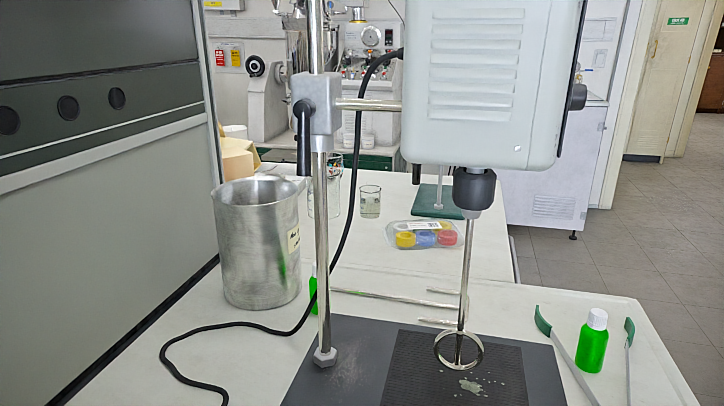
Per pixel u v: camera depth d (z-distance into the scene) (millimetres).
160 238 720
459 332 544
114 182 617
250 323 699
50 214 528
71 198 553
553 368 599
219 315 731
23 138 486
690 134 5900
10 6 463
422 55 406
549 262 2752
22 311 506
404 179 1368
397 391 556
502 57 391
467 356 615
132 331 682
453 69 404
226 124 4019
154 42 666
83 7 545
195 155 792
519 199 2988
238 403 564
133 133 639
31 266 511
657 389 593
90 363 606
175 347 660
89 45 557
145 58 650
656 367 631
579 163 2827
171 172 732
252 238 692
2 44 458
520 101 402
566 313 742
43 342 535
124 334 662
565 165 2850
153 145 685
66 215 548
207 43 791
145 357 641
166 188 723
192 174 788
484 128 417
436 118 423
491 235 1011
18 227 492
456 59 399
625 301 773
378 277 841
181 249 776
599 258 2805
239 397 573
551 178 2896
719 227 3245
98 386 592
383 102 467
